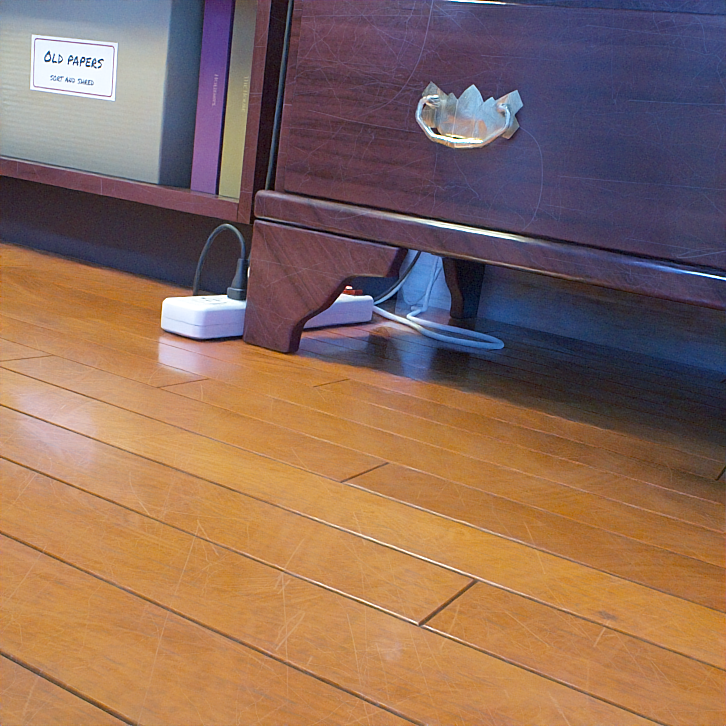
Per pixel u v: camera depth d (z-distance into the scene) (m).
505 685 0.308
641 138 0.625
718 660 0.352
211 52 1.040
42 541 0.359
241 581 0.353
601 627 0.364
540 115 0.657
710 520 0.526
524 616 0.363
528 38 0.651
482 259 0.692
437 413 0.675
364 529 0.426
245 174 0.958
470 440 0.615
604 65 0.629
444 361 0.892
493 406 0.729
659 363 1.116
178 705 0.267
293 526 0.416
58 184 1.093
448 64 0.684
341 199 0.749
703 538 0.493
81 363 0.651
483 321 1.240
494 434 0.641
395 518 0.447
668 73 0.610
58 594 0.320
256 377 0.695
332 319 0.980
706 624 0.383
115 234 1.157
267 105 0.943
